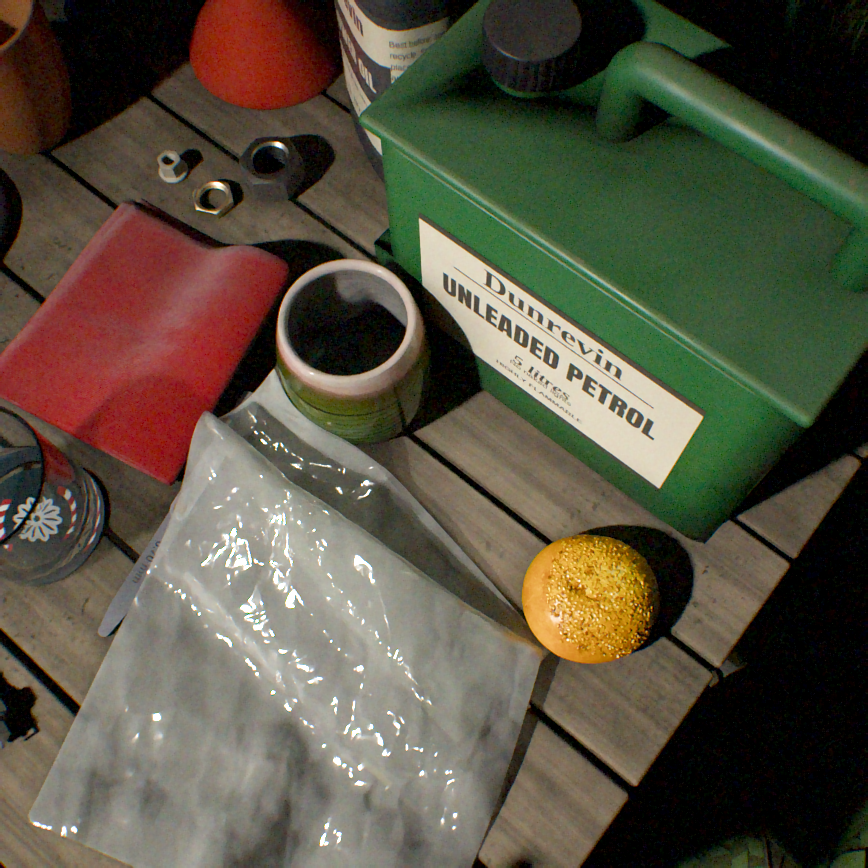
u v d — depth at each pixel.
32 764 0.526
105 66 0.683
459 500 0.579
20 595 0.561
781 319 0.408
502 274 0.468
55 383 0.605
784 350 0.402
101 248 0.642
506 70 0.437
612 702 0.534
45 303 0.628
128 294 0.629
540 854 0.506
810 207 0.429
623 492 0.573
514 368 0.543
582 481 0.583
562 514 0.575
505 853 0.506
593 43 0.465
